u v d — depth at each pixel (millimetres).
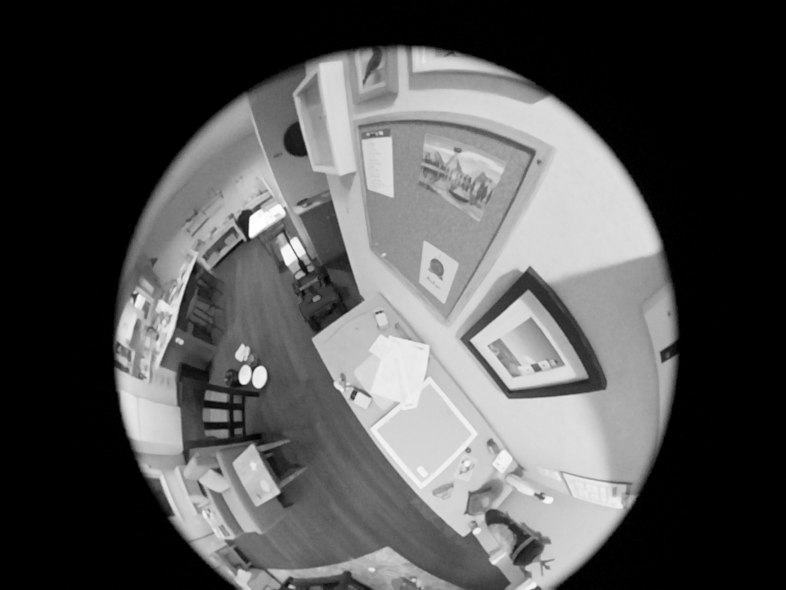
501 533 217
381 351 711
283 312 1727
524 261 177
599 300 93
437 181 189
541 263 154
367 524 940
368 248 625
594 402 135
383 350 712
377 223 423
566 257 115
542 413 286
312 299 1358
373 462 1185
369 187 325
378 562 720
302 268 1385
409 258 416
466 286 306
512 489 460
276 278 1953
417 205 263
